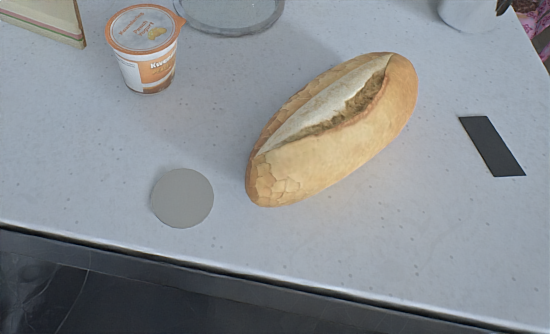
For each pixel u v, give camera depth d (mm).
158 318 274
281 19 490
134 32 371
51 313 276
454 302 281
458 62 442
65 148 365
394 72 350
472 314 277
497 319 275
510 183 343
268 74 428
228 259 300
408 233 314
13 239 311
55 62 438
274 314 276
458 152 364
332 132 307
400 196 335
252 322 273
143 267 298
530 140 373
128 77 389
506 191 338
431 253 304
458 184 343
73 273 293
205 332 269
